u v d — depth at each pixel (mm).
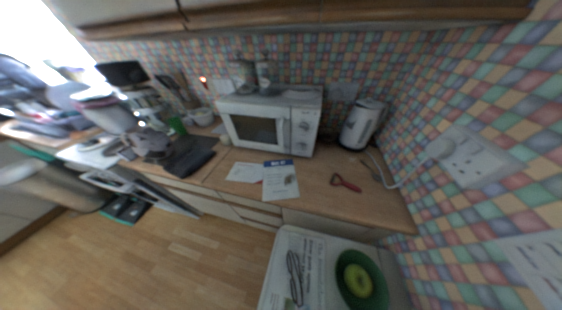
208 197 674
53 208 1214
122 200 1376
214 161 583
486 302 209
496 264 206
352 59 533
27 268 938
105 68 558
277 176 509
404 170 450
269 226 843
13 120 1030
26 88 995
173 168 539
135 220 1213
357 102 520
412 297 342
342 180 478
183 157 584
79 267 949
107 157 629
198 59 689
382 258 422
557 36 175
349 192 451
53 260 979
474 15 218
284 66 616
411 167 422
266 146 584
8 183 843
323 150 627
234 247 1047
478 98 267
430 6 234
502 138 223
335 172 521
